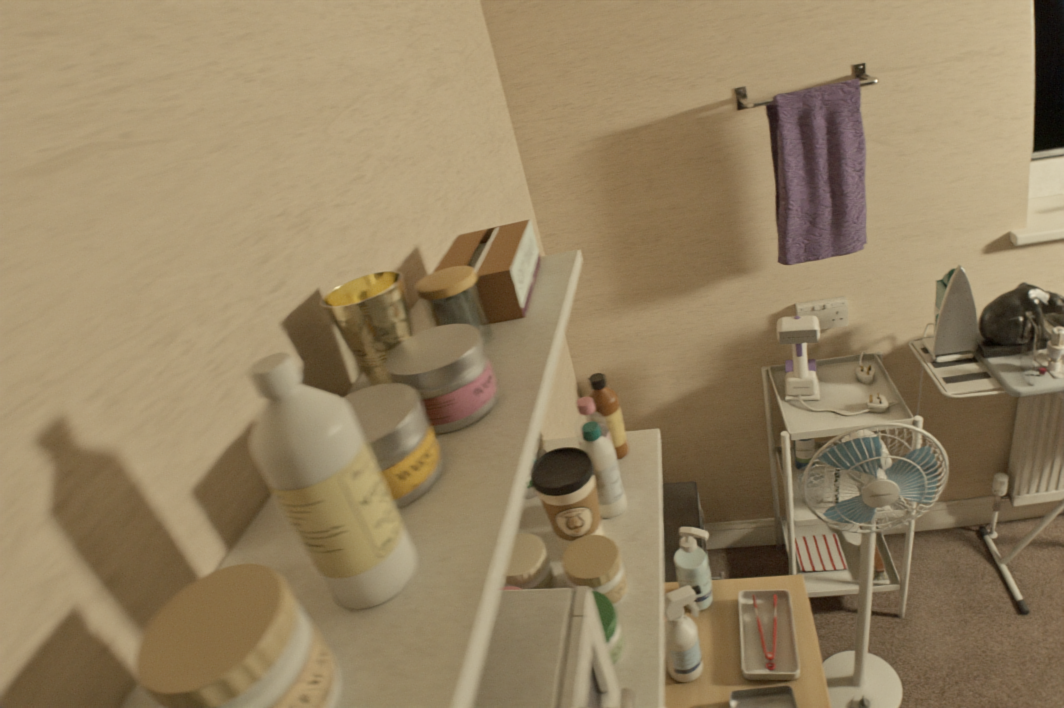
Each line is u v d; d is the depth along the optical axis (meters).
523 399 0.639
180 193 0.545
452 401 0.600
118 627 0.421
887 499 1.307
